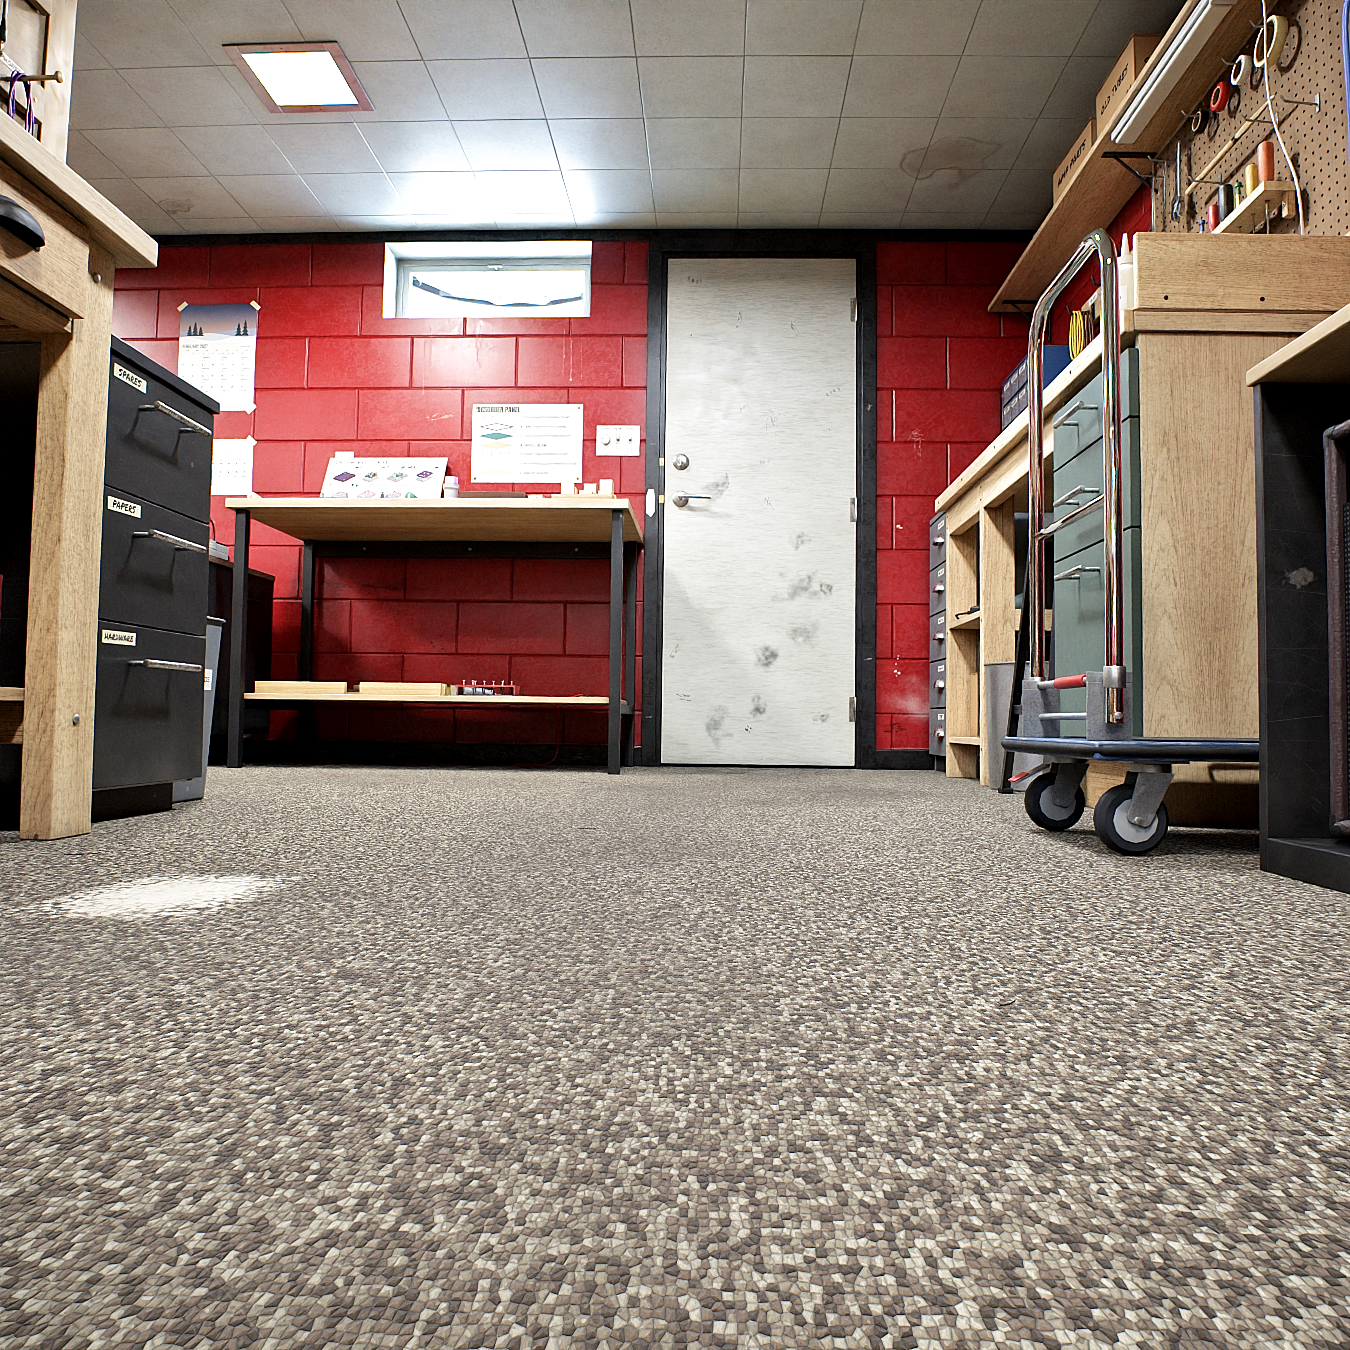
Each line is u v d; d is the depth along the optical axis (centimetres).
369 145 337.3
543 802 211.3
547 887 104.2
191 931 79.9
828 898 99.7
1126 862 127.9
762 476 389.7
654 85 303.8
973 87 301.9
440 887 103.1
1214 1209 35.5
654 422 390.3
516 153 341.9
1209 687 178.1
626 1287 30.4
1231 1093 47.0
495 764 385.2
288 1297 29.5
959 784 293.0
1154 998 63.7
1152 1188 37.2
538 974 68.4
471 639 390.6
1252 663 178.0
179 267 401.0
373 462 390.6
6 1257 31.1
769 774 337.5
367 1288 30.1
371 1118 43.1
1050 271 352.0
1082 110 311.9
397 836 146.9
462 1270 31.2
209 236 400.4
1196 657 178.4
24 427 151.9
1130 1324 28.6
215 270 400.4
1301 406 122.1
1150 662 178.6
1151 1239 33.4
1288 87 210.9
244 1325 28.0
